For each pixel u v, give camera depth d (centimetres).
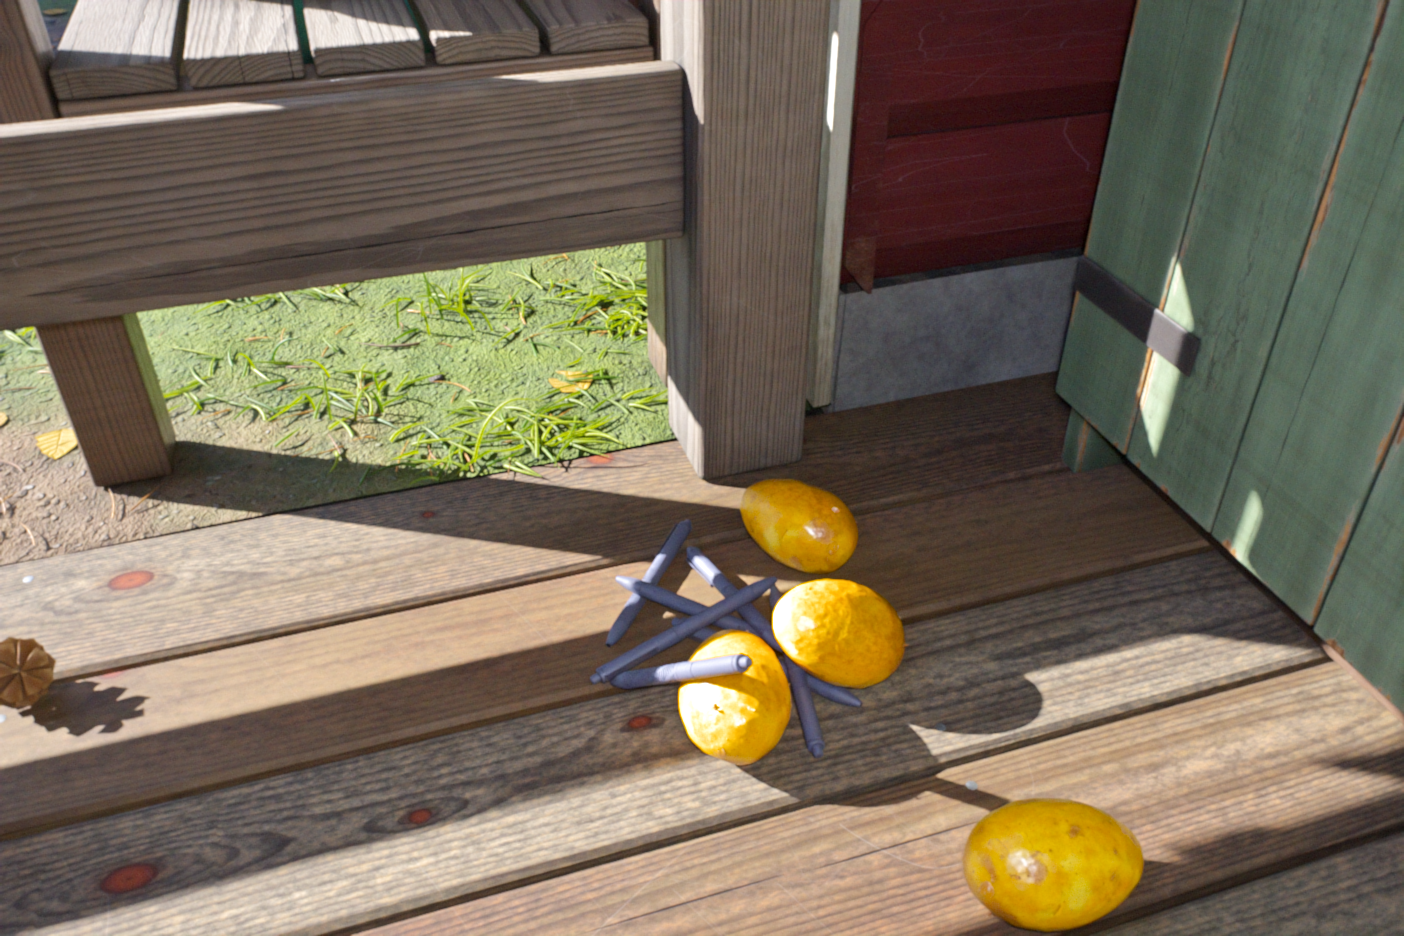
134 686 75.5
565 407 102.6
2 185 67.4
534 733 72.3
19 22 73.4
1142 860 60.7
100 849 65.4
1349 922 61.6
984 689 75.3
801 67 76.1
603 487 93.1
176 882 63.6
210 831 66.3
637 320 115.1
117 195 69.7
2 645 72.2
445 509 90.8
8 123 76.3
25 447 97.7
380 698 74.6
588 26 85.2
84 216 69.8
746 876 63.9
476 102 73.3
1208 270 72.3
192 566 85.2
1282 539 70.4
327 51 80.5
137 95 78.4
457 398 103.8
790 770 69.9
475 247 78.8
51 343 85.2
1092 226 82.7
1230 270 70.4
